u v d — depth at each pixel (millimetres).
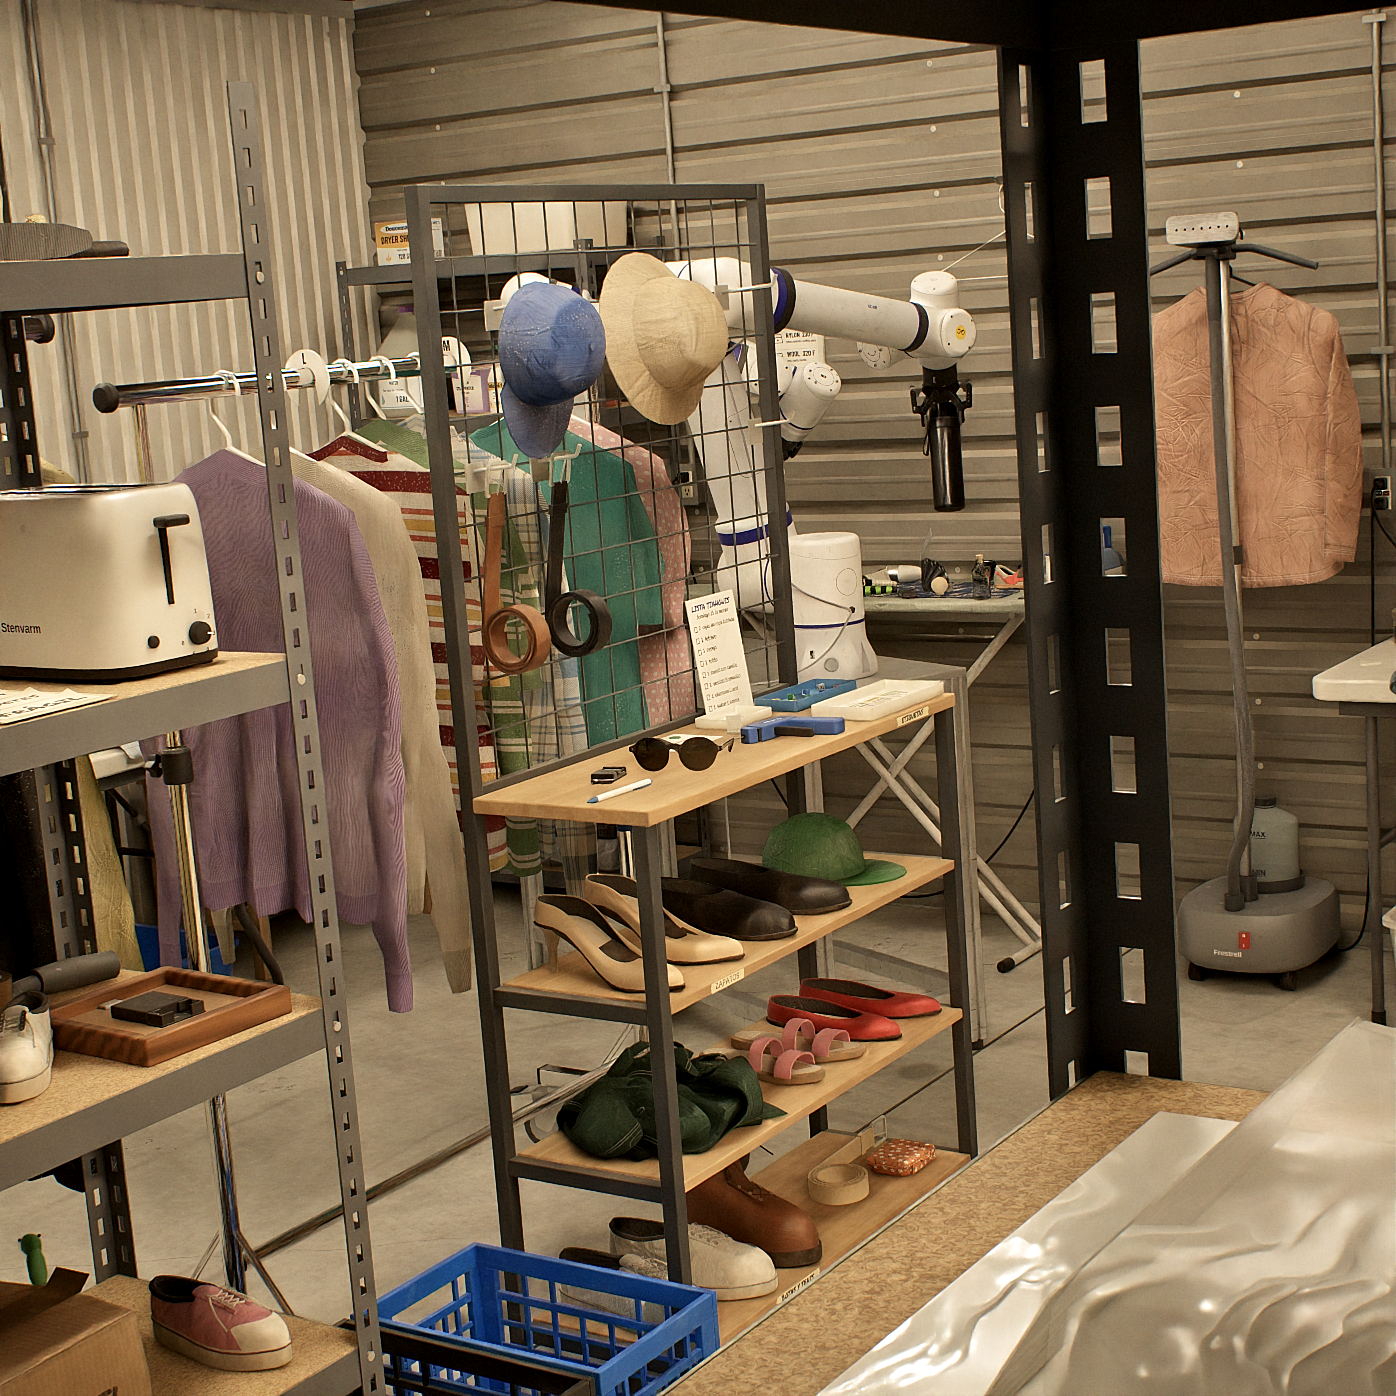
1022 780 5814
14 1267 4116
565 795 3339
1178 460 5110
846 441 5922
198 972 2595
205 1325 2573
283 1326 2561
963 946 3996
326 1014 2536
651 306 3501
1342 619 5296
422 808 3462
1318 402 4945
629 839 4263
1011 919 5563
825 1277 684
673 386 3552
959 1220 719
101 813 3007
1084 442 808
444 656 3582
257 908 3523
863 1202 3867
